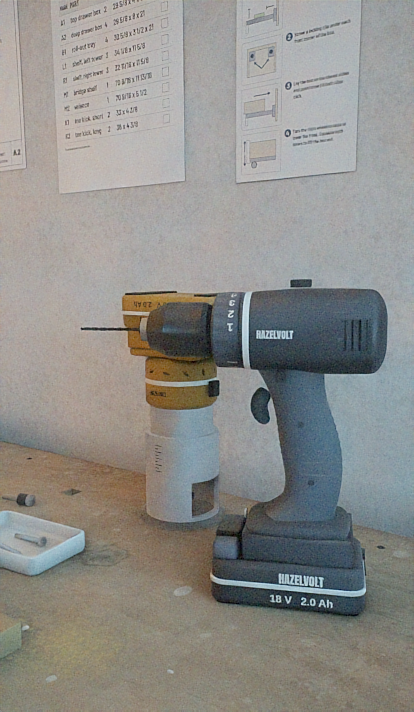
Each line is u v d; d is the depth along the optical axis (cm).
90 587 55.2
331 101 66.8
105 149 85.5
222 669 44.0
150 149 81.2
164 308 52.3
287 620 49.8
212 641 47.2
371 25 63.8
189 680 42.9
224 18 73.2
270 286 73.5
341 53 65.7
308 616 50.4
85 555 61.2
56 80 89.3
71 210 90.7
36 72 91.6
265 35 70.3
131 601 52.8
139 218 83.6
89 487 79.9
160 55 78.7
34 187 94.6
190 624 49.4
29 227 96.2
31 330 98.6
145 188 82.5
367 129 65.1
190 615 50.6
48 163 92.3
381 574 57.1
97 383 91.6
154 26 78.7
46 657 45.6
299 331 48.5
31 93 92.7
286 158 70.4
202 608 51.6
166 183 80.5
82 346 92.5
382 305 48.3
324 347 48.3
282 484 75.5
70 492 79.7
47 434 99.1
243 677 43.1
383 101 63.9
